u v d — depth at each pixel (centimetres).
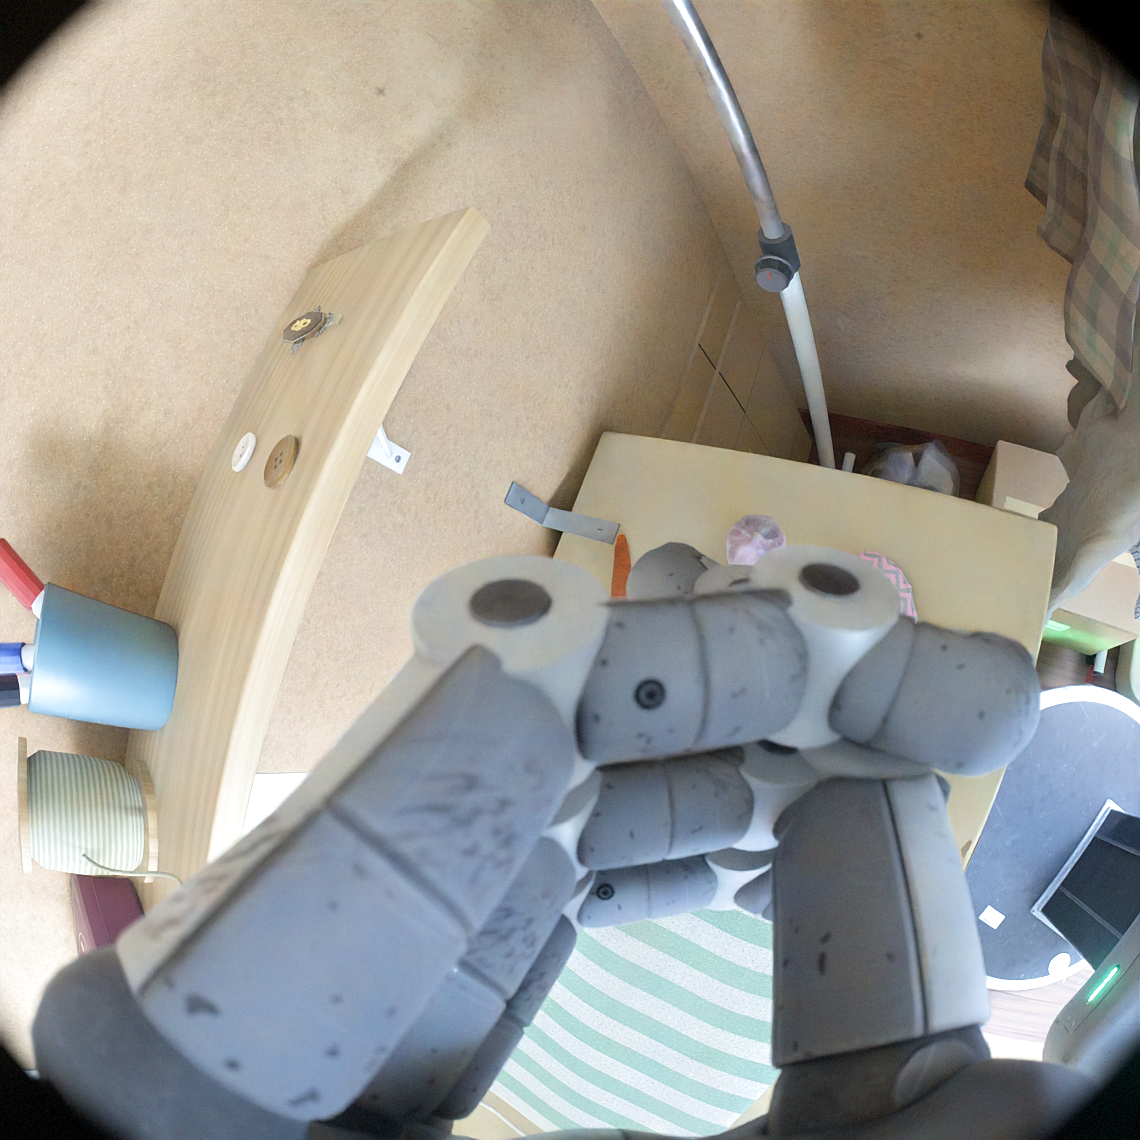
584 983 40.6
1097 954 28.1
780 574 6.5
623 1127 31.9
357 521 40.6
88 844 16.8
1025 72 21.7
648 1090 33.0
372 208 32.5
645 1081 33.6
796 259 45.0
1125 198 10.4
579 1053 37.7
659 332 70.4
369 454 39.4
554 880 6.3
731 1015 33.1
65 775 17.6
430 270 19.9
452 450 46.9
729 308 84.3
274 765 38.3
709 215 74.2
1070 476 46.4
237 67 18.7
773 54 39.1
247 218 25.3
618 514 55.5
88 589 23.6
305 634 38.9
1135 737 50.3
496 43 33.3
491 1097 40.1
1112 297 16.0
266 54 19.6
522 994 6.8
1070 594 37.9
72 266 17.0
